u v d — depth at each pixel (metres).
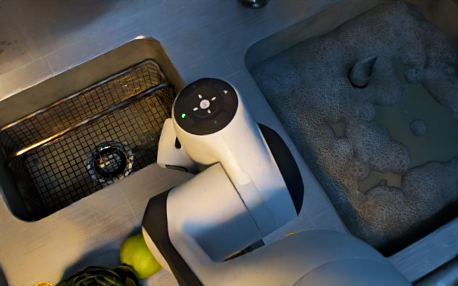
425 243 0.940
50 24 0.984
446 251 0.936
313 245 0.419
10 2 0.893
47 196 1.166
